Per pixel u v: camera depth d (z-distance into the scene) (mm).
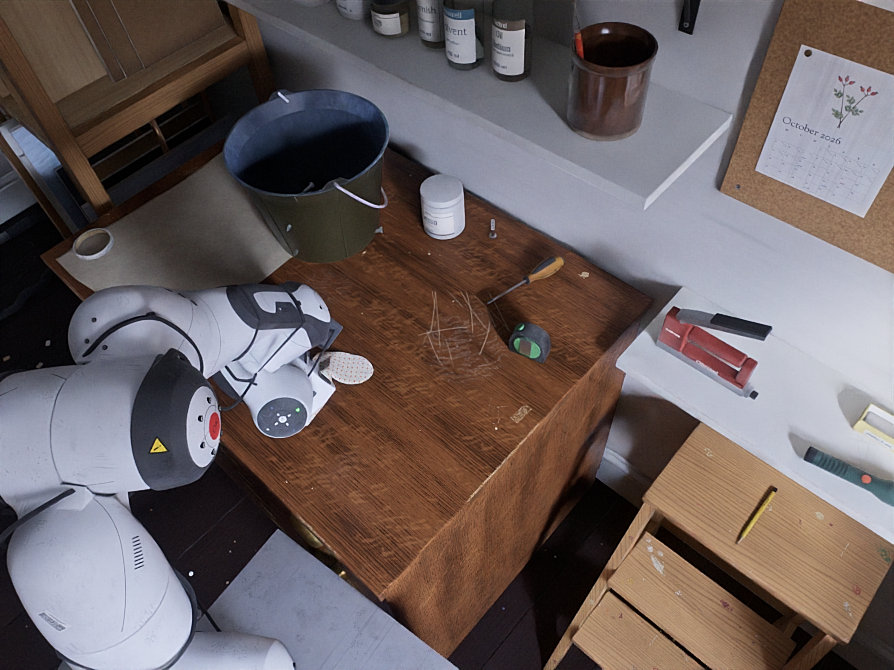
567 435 1442
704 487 1344
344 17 1217
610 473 1953
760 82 909
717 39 926
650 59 873
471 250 1430
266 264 1450
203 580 1941
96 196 1633
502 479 1242
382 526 1089
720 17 904
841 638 1164
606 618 1604
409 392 1234
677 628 1387
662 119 986
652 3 960
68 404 531
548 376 1232
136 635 564
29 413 531
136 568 550
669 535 1917
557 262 1354
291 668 710
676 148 946
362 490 1128
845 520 1283
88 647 545
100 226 1563
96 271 1476
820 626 1185
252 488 1650
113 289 620
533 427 1173
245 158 1377
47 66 1559
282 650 714
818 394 1124
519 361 1256
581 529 1947
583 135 967
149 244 1514
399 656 1025
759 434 1090
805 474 1045
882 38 772
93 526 526
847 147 879
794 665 1257
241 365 922
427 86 1077
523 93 1048
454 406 1210
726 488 1339
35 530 519
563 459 1538
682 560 1467
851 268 1005
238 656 685
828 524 1281
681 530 1726
